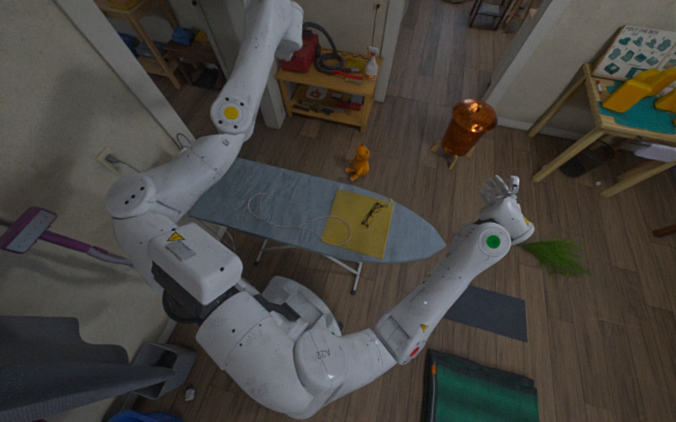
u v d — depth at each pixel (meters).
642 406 1.545
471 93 2.861
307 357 0.372
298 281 1.883
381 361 0.484
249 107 0.561
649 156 1.710
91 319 1.151
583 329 1.741
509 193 0.663
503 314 1.778
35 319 0.786
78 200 0.979
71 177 0.938
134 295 1.352
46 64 0.796
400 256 1.071
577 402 1.553
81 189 0.980
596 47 1.860
